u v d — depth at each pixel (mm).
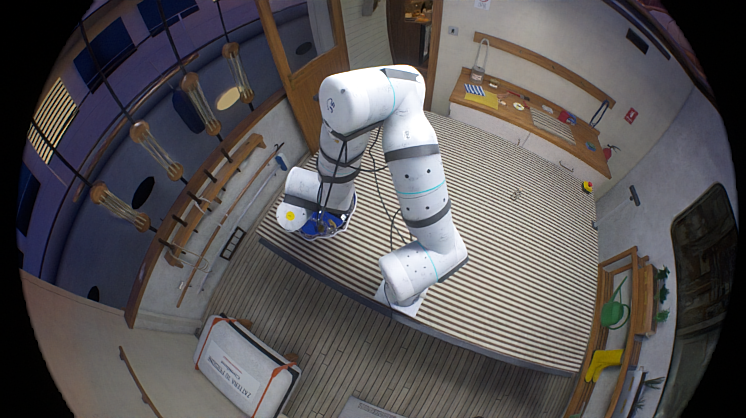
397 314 809
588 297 724
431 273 454
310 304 1544
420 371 1278
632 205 1040
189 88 767
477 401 1110
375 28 2362
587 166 1059
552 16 629
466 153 1168
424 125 337
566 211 961
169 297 1095
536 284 804
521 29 883
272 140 1735
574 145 1060
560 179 1067
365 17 2033
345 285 870
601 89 818
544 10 627
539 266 840
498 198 1021
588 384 749
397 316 805
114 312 612
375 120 321
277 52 1054
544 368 618
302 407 1155
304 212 608
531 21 775
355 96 259
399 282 441
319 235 958
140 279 835
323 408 1158
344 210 653
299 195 614
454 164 1131
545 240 896
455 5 965
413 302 807
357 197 1061
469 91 1303
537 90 1255
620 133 945
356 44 2226
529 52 1005
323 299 1560
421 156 341
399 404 1165
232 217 1624
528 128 1154
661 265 544
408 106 323
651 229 737
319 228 991
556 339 668
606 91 792
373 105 284
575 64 832
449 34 1229
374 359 1340
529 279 819
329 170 469
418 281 449
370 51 2560
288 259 935
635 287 675
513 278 831
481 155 1160
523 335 709
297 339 1418
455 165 1128
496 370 1210
